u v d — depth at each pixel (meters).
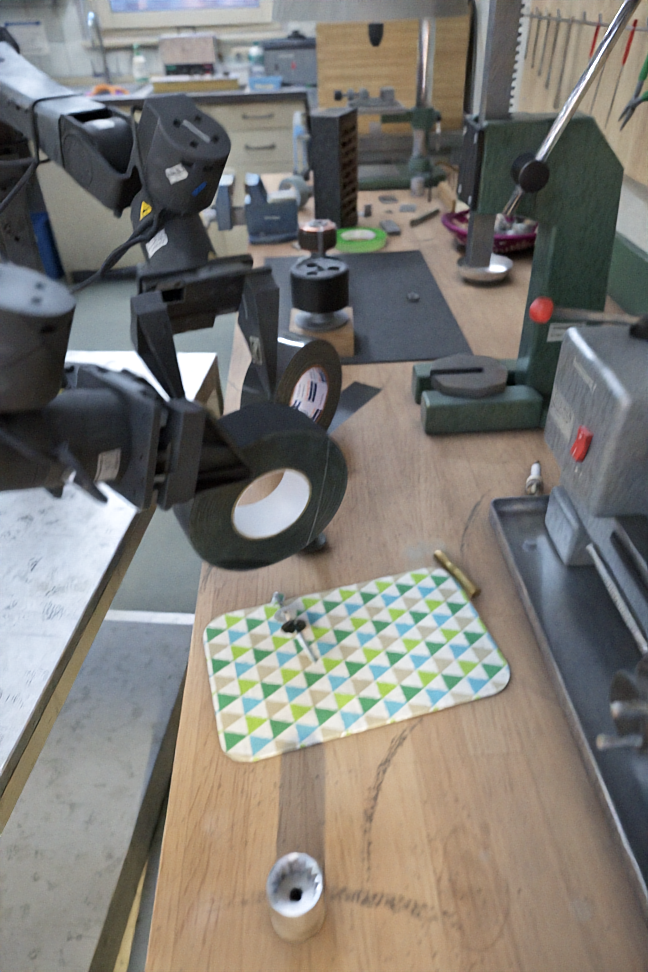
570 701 0.509
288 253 1.449
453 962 0.395
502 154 0.677
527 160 0.659
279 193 1.505
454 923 0.411
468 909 0.417
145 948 0.964
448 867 0.437
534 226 1.451
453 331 1.095
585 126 0.673
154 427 0.411
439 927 0.409
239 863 0.443
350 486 0.771
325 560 0.673
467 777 0.486
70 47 3.399
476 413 0.835
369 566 0.664
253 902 0.424
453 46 1.996
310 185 1.869
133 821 1.012
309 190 1.823
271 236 1.505
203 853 0.449
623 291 1.144
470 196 0.709
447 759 0.497
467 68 2.125
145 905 1.009
